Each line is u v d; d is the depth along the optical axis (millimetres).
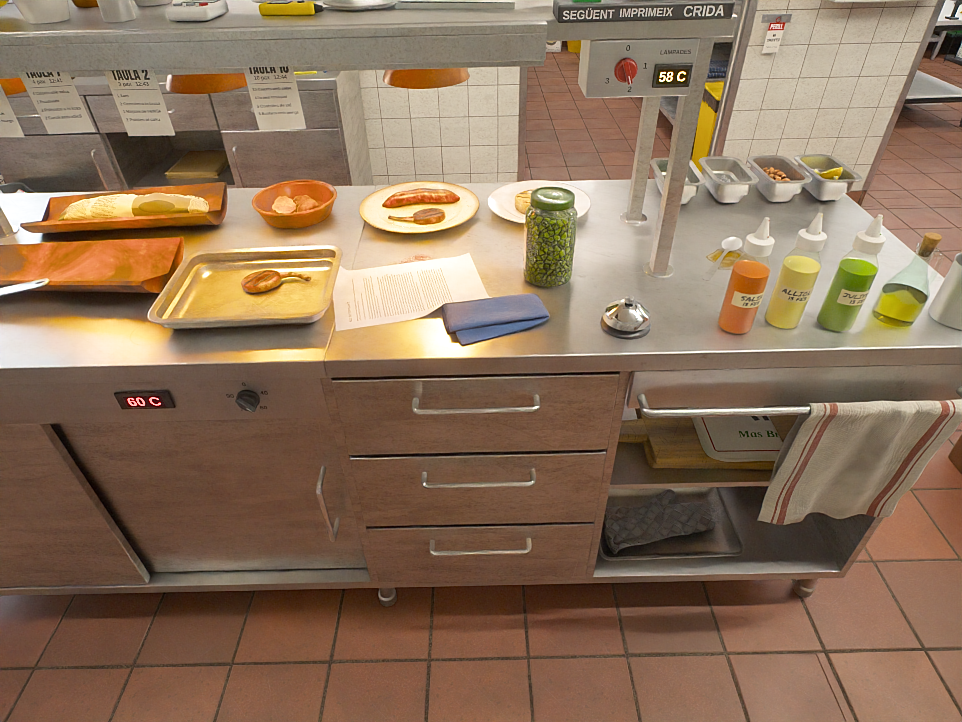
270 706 1442
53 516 1330
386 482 1240
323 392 1102
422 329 1094
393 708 1433
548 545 1388
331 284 1146
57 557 1429
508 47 909
